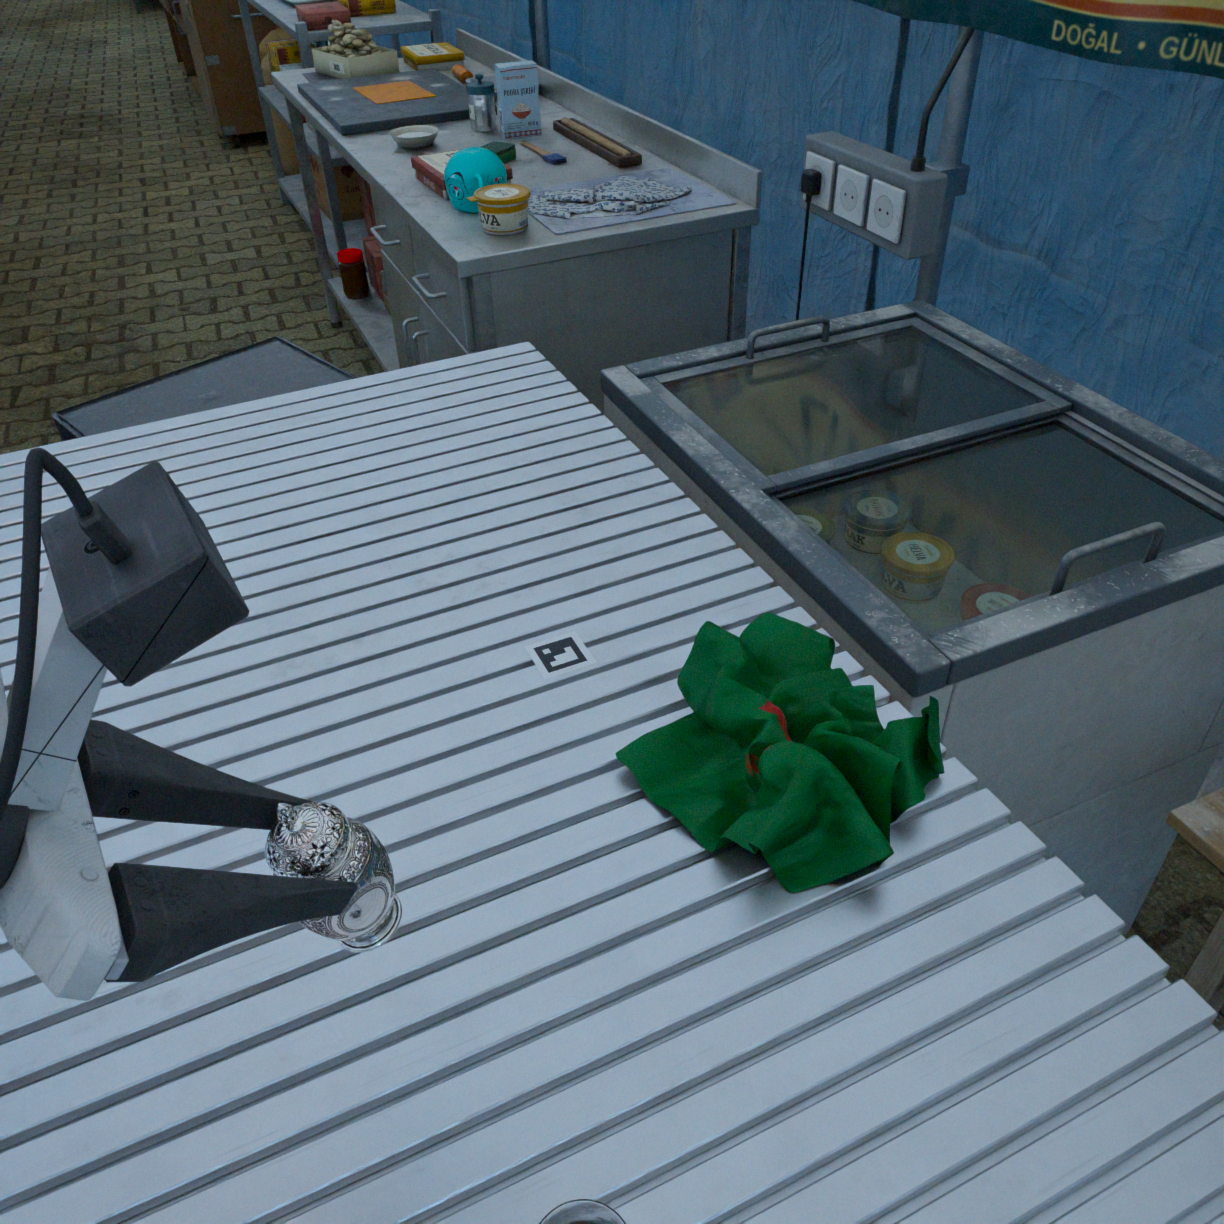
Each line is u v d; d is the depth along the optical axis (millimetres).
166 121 6425
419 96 2810
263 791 471
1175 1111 594
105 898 354
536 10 3236
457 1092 613
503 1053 645
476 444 1243
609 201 2037
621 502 1127
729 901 715
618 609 988
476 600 1001
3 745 309
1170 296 1567
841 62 2135
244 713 877
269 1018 654
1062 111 1658
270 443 1253
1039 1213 564
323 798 809
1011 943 683
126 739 441
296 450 1238
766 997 657
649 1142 588
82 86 7348
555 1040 638
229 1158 586
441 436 1258
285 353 2583
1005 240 1843
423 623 968
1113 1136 584
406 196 2169
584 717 863
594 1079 618
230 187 5241
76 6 10561
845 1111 599
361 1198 568
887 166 1678
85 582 323
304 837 450
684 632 948
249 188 5219
